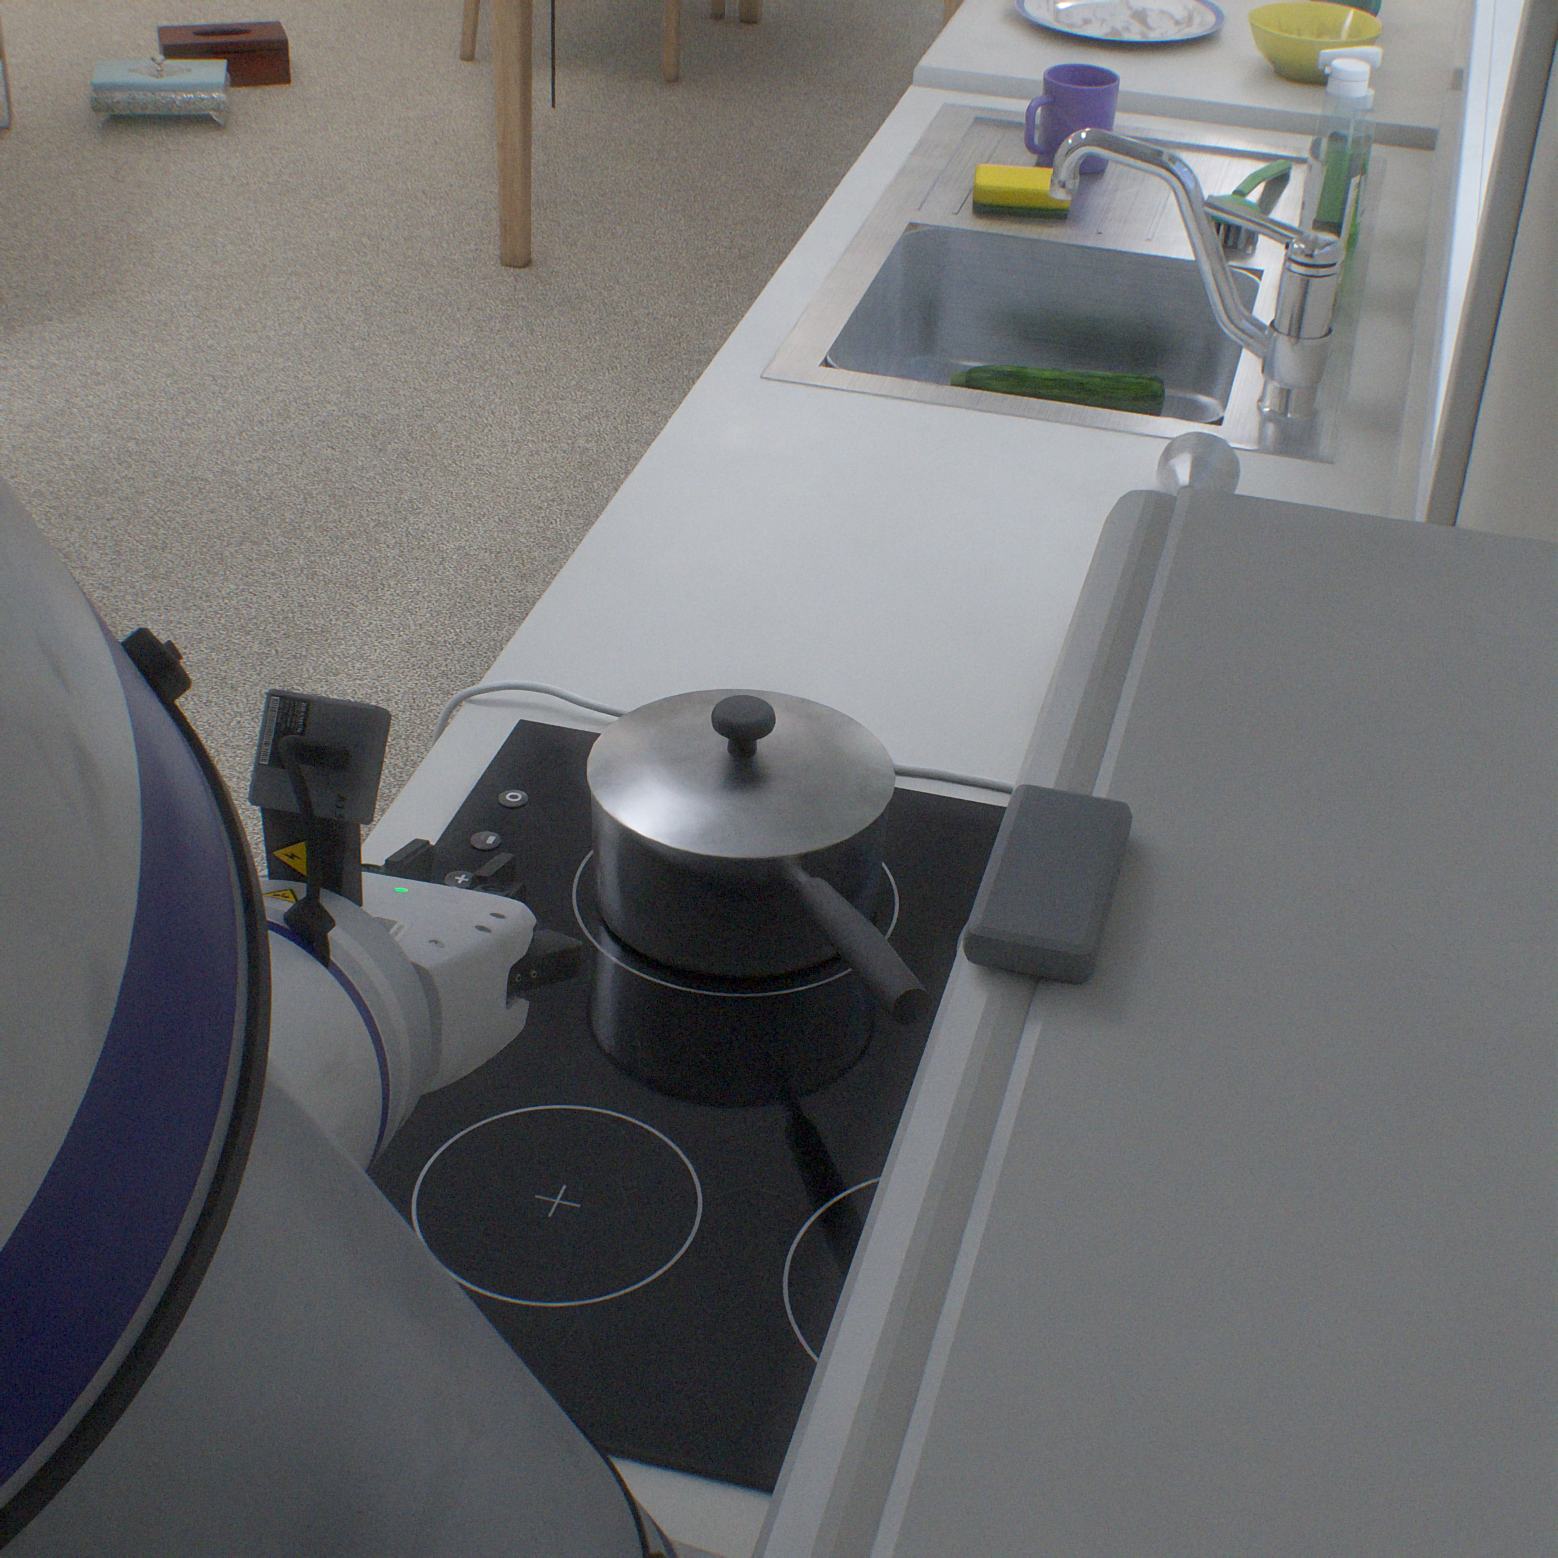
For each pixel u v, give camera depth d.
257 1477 0.306
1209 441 1.979
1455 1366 0.281
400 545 3.756
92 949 0.212
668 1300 1.246
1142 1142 0.311
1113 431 2.132
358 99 5.471
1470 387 1.423
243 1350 0.291
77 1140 0.213
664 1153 1.337
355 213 4.897
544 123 5.390
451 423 4.119
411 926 0.813
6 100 5.369
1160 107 2.853
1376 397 2.215
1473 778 0.385
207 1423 0.288
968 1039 0.327
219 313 4.458
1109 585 0.433
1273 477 2.070
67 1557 0.278
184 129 5.262
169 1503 0.289
